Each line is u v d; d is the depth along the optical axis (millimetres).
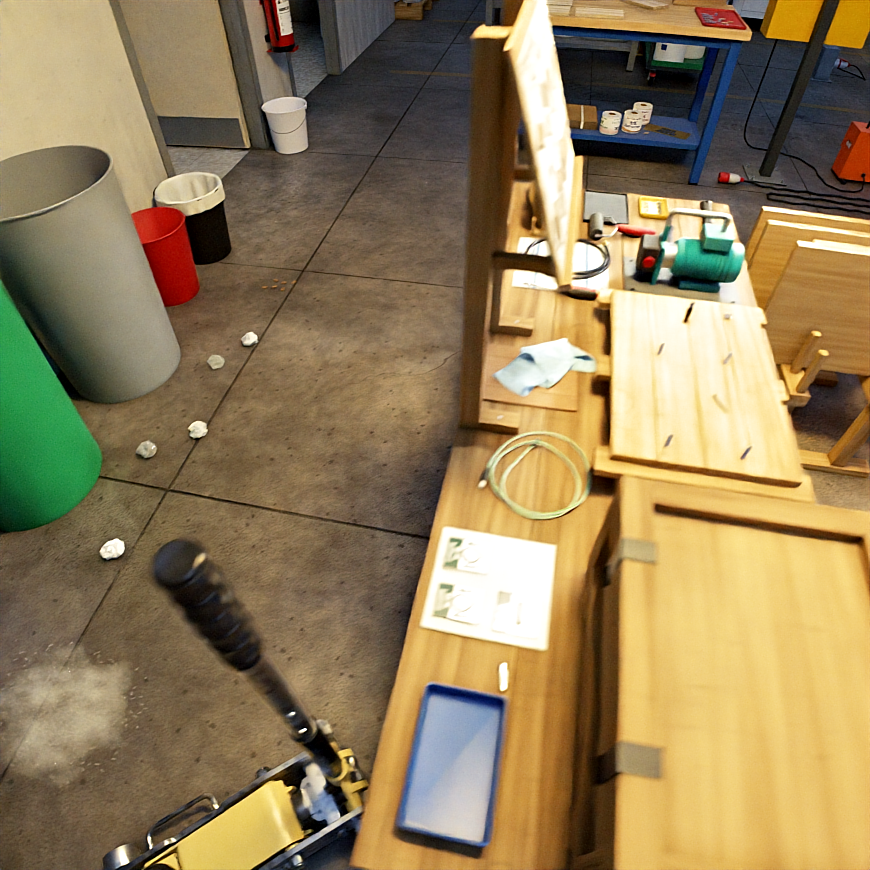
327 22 4260
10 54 1770
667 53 4123
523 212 1763
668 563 702
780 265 1731
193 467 1912
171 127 3569
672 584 683
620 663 611
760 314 1319
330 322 2407
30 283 1674
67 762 1320
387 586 1622
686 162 3394
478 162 764
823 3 2606
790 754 556
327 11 4200
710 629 645
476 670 862
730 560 702
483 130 730
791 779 540
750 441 1043
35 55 1863
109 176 1682
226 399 2120
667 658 625
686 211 1355
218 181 2556
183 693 1431
